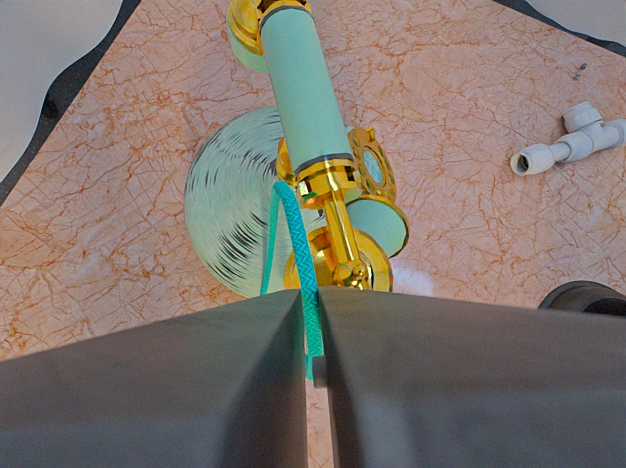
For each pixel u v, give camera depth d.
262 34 0.168
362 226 0.215
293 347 0.051
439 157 0.417
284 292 0.085
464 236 0.396
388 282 0.177
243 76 0.412
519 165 0.420
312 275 0.092
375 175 0.298
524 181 0.423
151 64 0.402
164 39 0.412
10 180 1.113
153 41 0.409
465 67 0.454
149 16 0.417
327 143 0.147
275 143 0.293
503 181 0.420
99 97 0.385
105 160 0.369
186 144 0.384
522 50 0.472
